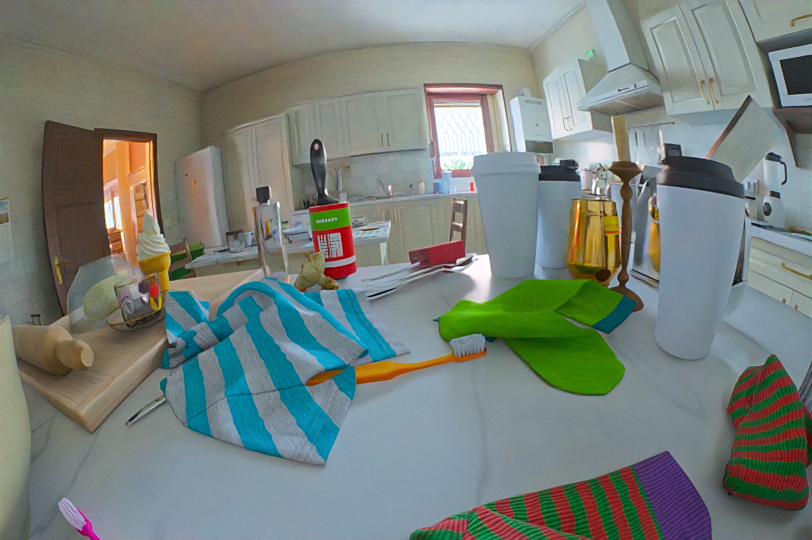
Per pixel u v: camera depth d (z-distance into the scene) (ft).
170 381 0.578
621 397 0.417
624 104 4.678
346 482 0.360
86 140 3.677
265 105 10.208
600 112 5.871
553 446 0.367
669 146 0.400
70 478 0.166
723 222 0.294
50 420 0.270
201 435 0.431
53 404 0.318
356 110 9.478
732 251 0.297
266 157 9.571
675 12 1.542
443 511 0.297
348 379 0.590
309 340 0.768
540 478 0.315
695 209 0.348
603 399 0.431
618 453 0.301
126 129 5.641
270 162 9.631
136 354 0.608
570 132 7.351
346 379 0.593
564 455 0.342
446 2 6.331
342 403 0.541
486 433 0.432
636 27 3.367
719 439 0.193
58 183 2.874
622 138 0.641
